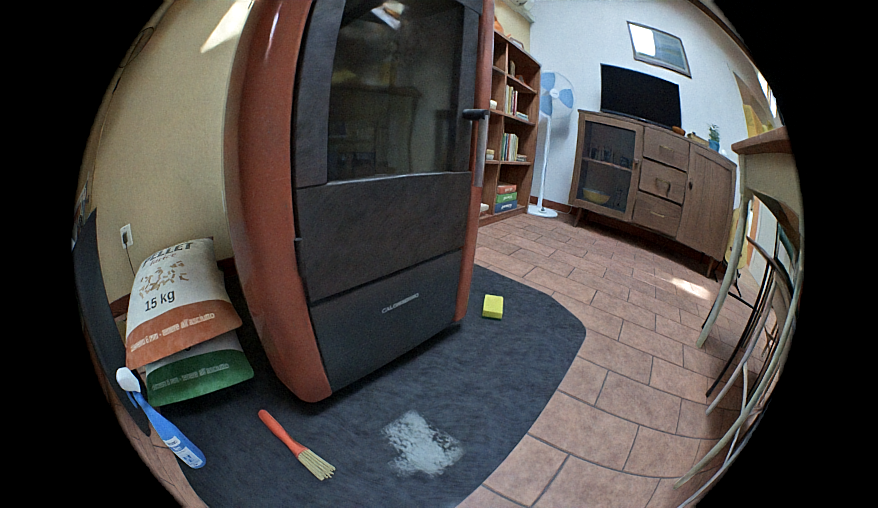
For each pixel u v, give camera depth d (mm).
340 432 383
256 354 516
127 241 358
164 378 230
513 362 601
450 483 306
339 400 457
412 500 267
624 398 446
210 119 591
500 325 742
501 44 1247
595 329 719
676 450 210
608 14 1213
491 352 636
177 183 560
